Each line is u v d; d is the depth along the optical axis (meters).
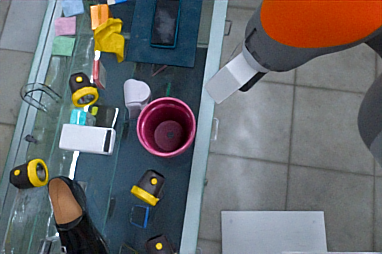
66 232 0.789
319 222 1.741
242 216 1.765
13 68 2.036
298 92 1.922
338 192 1.784
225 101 1.929
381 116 0.291
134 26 1.004
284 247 1.721
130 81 0.863
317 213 1.752
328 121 1.875
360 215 1.752
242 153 1.855
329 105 1.896
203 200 1.805
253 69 0.511
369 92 0.317
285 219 1.752
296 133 1.868
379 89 0.299
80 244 0.799
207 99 0.952
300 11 0.371
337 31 0.368
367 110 0.309
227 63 0.511
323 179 1.803
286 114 1.895
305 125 1.876
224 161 1.849
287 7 0.385
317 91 1.919
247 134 1.878
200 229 1.771
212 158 1.856
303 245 1.719
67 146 0.901
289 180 1.810
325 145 1.845
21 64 2.040
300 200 1.783
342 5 0.338
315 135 1.860
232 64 0.497
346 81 1.925
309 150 1.843
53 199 0.848
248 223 1.756
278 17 0.403
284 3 0.387
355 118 1.873
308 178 1.808
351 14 0.345
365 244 1.719
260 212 1.766
